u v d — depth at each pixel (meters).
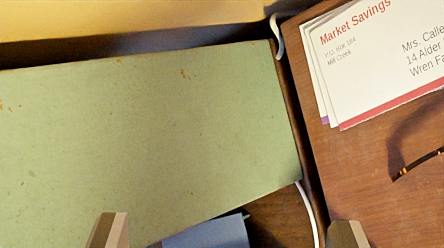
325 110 0.650
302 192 0.738
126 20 0.582
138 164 0.561
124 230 0.153
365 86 0.603
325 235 0.734
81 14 0.519
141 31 0.640
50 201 0.489
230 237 0.812
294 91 0.754
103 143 0.538
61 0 0.470
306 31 0.650
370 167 0.622
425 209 0.583
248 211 0.819
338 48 0.620
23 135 0.485
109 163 0.538
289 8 0.775
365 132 0.620
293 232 0.765
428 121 0.568
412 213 0.594
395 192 0.605
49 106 0.508
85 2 0.493
